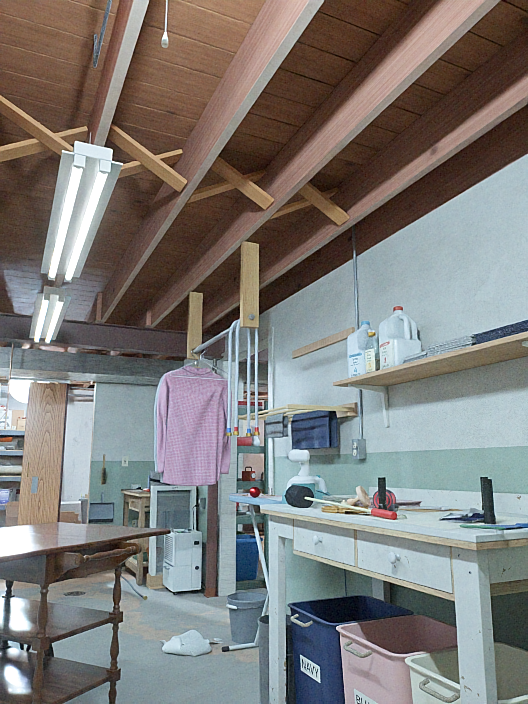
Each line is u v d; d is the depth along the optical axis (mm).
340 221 2700
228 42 1845
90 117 2242
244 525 8871
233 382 4940
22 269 3968
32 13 1719
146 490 5167
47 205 2997
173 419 3423
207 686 2661
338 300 3251
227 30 1794
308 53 1895
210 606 4209
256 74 1692
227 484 4742
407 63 1670
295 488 2325
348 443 3028
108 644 3294
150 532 2462
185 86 2060
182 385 3511
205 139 2142
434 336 2474
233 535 4681
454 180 2503
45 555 1971
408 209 2791
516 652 1787
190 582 4611
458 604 1428
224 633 3521
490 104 1893
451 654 1772
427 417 2471
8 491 7159
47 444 5867
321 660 2133
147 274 4080
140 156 2304
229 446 3558
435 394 2437
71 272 2742
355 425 2982
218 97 2033
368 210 2550
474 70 1975
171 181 2355
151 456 6350
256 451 5076
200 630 3586
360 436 2897
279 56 1588
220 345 5003
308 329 3557
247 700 2500
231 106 1886
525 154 2149
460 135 2016
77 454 8005
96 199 1995
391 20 1752
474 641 1369
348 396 3068
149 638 3414
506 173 2172
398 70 1709
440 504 2311
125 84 2048
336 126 2036
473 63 1940
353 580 2876
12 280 4201
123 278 3617
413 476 2522
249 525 8907
